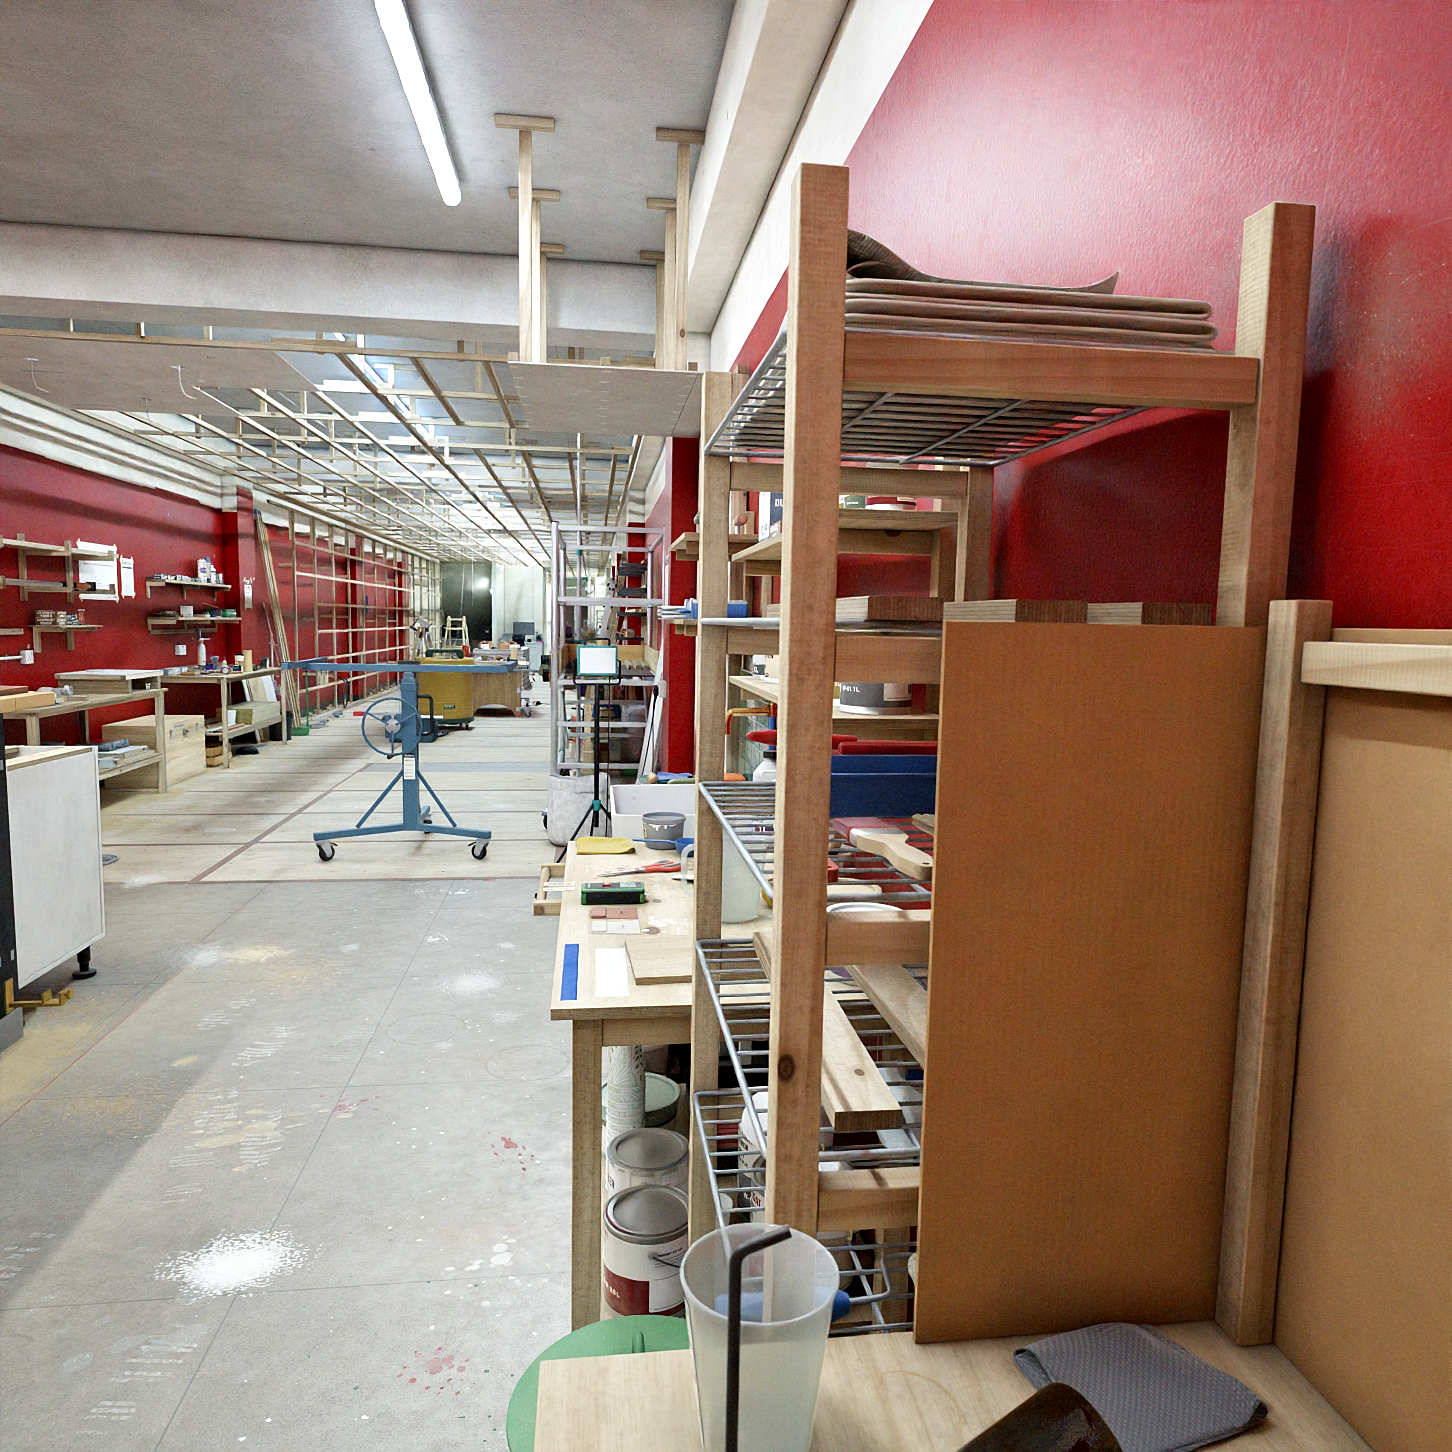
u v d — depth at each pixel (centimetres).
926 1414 70.9
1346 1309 70.9
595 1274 154.6
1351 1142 70.5
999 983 75.3
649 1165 184.0
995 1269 77.9
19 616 660.5
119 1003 346.3
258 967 384.1
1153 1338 78.1
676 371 357.2
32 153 377.0
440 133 343.9
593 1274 154.6
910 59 180.1
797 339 71.8
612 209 418.0
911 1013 108.3
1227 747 75.8
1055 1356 74.9
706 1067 140.2
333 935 424.1
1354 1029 70.3
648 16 283.8
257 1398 173.5
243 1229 221.0
